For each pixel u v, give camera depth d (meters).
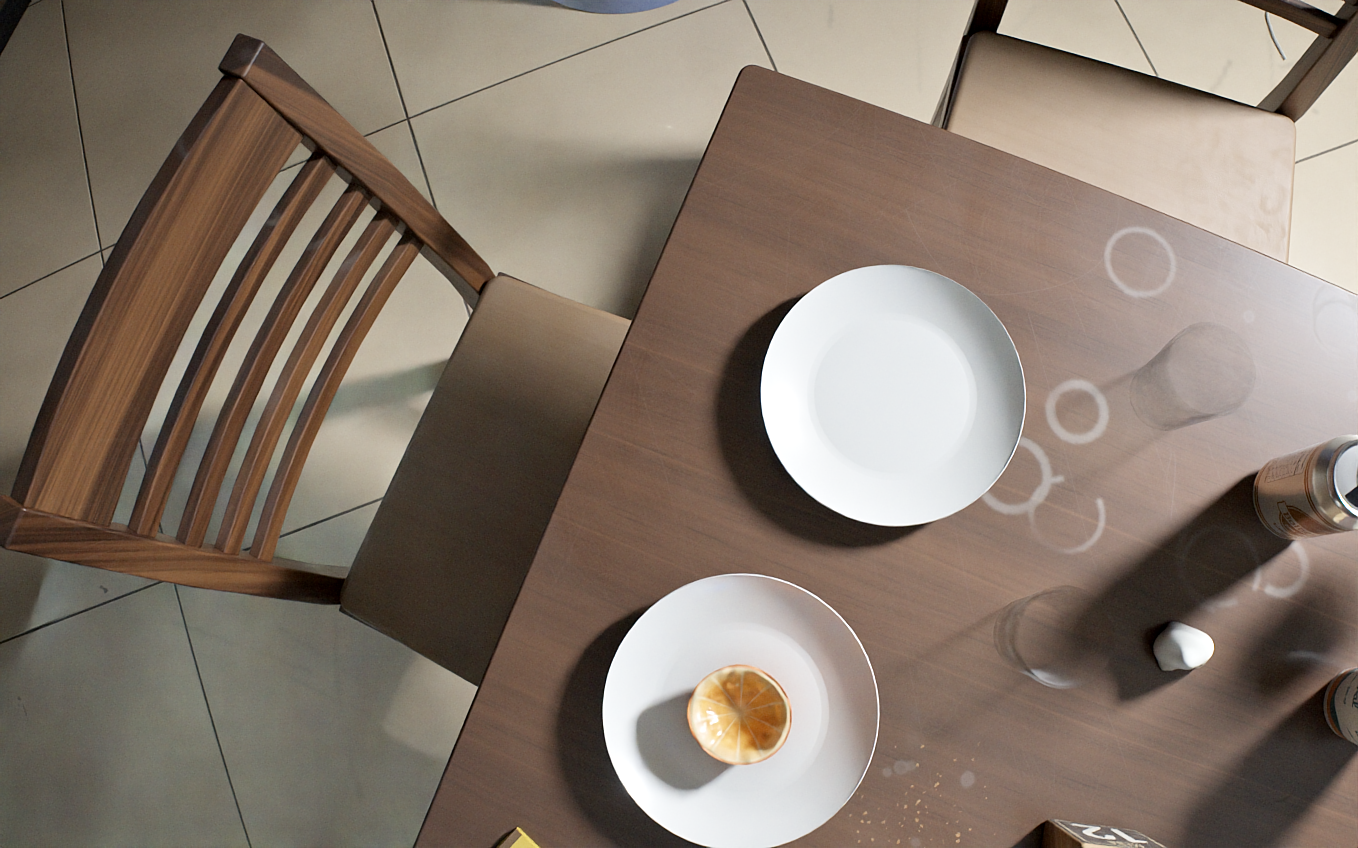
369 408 1.604
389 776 1.499
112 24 1.785
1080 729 0.730
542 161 1.655
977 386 0.772
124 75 1.760
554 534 0.788
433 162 1.671
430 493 1.099
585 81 1.675
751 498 0.781
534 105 1.674
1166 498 0.755
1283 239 1.073
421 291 1.631
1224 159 1.095
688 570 0.775
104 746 1.541
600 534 0.785
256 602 1.563
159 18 1.776
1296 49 1.590
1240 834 0.705
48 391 0.691
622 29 1.687
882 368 0.782
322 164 0.835
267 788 1.509
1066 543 0.755
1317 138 1.559
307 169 0.832
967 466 0.758
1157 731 0.724
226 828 1.503
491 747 0.763
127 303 0.716
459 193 1.657
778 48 1.658
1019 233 0.801
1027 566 0.755
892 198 0.814
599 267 1.614
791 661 0.748
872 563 0.765
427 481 1.101
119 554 0.766
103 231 1.705
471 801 0.756
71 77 1.774
